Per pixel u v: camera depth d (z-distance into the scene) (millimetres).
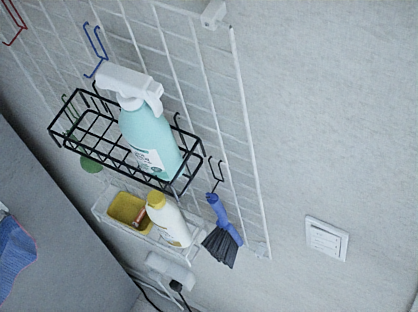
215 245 1144
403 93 640
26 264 1432
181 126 996
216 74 752
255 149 927
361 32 595
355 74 654
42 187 1499
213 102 871
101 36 877
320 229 1032
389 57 605
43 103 1249
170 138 862
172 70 793
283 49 682
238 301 1848
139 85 741
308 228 1059
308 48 658
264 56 712
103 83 778
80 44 876
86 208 1849
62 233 1659
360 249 1041
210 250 1174
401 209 851
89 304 1960
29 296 1630
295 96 749
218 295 1921
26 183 1437
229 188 1115
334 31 614
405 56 592
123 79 751
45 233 1586
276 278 1441
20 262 1416
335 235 1023
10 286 1417
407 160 741
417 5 531
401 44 581
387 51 599
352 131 749
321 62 667
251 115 846
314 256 1185
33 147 1575
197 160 1082
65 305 1823
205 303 2138
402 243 939
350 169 830
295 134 827
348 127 747
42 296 1688
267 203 1082
